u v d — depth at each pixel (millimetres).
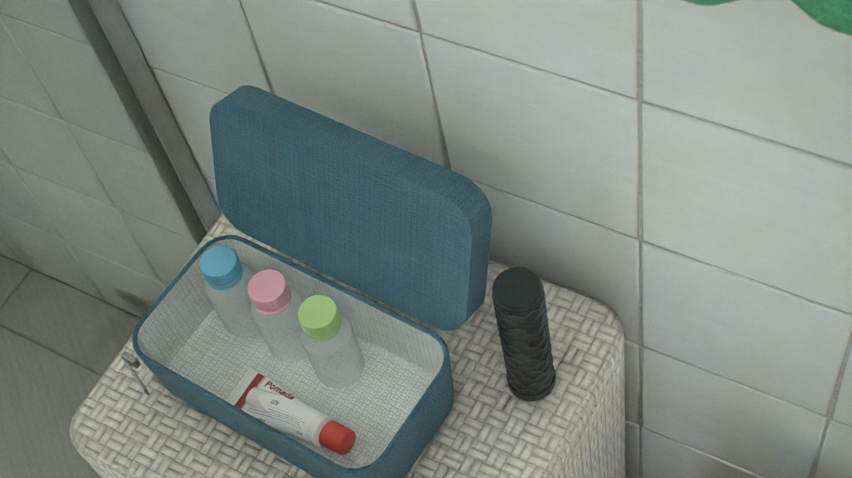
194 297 948
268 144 860
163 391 946
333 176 838
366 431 898
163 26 973
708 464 1116
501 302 792
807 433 976
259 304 878
